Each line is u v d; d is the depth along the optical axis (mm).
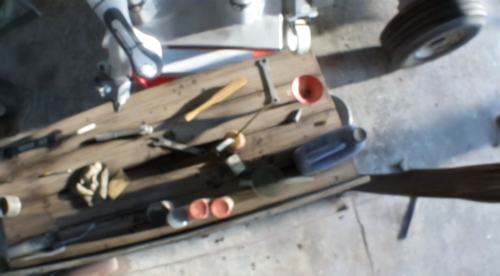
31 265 960
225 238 1823
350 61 2060
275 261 1798
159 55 802
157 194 1029
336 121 1087
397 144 1948
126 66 829
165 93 1100
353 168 1054
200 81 1110
